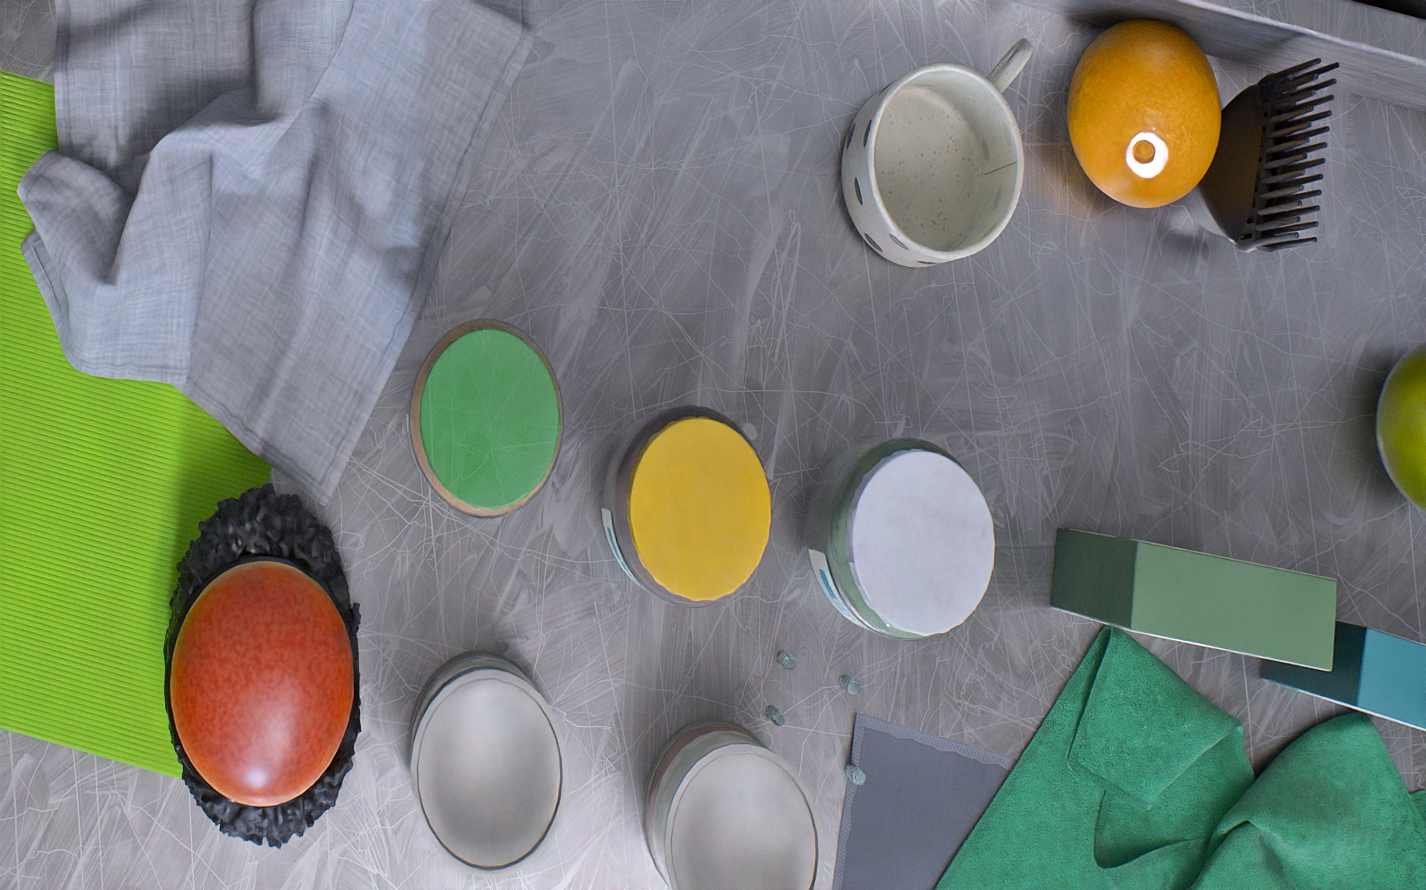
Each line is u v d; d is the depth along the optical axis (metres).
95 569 1.326
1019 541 1.328
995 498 1.330
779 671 1.321
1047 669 1.321
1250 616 1.185
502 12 1.351
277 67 1.314
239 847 1.314
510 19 1.349
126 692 1.319
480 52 1.355
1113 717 1.307
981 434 1.334
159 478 1.331
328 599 1.262
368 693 1.322
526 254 1.346
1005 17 1.357
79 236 1.304
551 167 1.351
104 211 1.321
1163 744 1.298
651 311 1.342
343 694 1.250
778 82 1.355
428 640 1.324
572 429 1.336
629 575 1.292
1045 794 1.311
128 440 1.333
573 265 1.345
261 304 1.338
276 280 1.339
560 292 1.344
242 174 1.345
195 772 1.260
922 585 1.210
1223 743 1.309
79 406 1.335
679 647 1.323
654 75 1.356
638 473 1.217
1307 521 1.328
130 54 1.343
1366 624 1.322
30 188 1.319
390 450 1.335
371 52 1.349
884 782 1.314
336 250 1.325
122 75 1.341
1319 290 1.340
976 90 1.289
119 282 1.293
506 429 1.220
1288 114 1.250
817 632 1.323
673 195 1.349
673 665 1.322
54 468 1.332
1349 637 1.214
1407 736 1.316
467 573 1.328
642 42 1.358
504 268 1.345
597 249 1.346
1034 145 1.350
